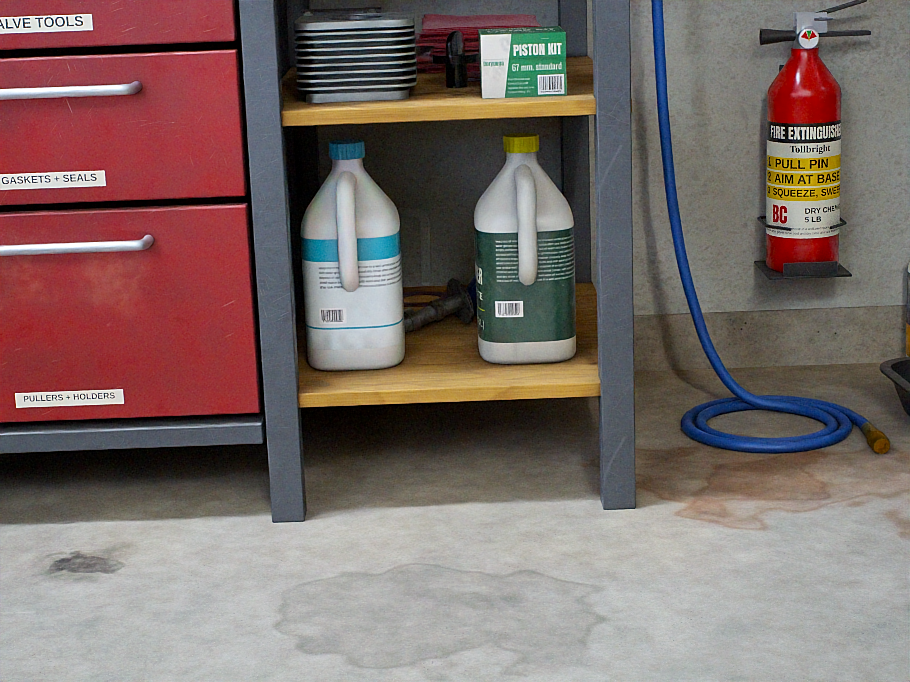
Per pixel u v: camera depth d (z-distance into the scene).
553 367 2.224
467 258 2.761
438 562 2.028
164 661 1.789
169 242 2.102
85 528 2.184
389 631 1.842
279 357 2.127
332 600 1.929
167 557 2.076
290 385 2.135
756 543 2.050
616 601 1.897
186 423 2.167
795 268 2.640
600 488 2.206
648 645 1.784
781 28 2.680
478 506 2.209
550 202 2.209
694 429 2.439
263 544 2.106
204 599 1.946
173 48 2.600
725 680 1.698
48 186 2.084
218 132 2.071
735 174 2.733
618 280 2.108
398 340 2.246
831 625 1.815
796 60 2.610
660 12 2.479
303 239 2.214
